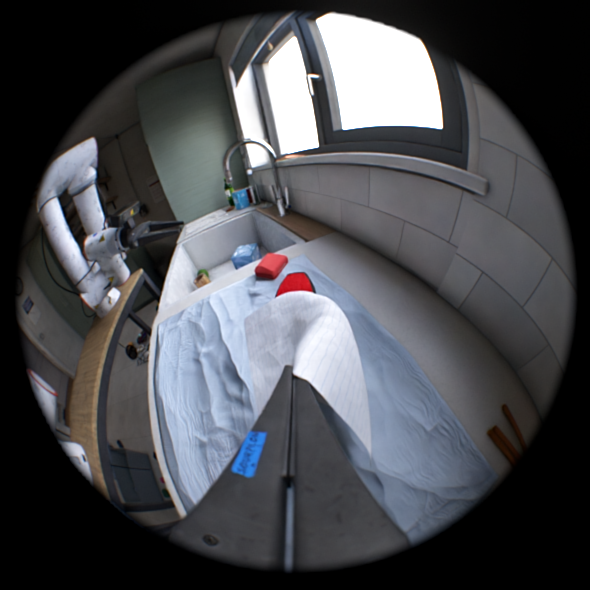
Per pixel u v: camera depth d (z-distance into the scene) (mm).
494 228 107
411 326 229
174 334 292
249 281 373
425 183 183
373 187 287
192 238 766
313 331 130
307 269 370
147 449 560
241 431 160
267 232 756
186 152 725
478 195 110
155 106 327
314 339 115
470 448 61
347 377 101
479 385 121
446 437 95
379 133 301
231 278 400
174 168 752
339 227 469
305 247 447
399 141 272
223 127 728
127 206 229
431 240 229
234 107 598
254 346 248
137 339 1371
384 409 155
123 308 381
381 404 160
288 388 71
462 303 208
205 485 93
